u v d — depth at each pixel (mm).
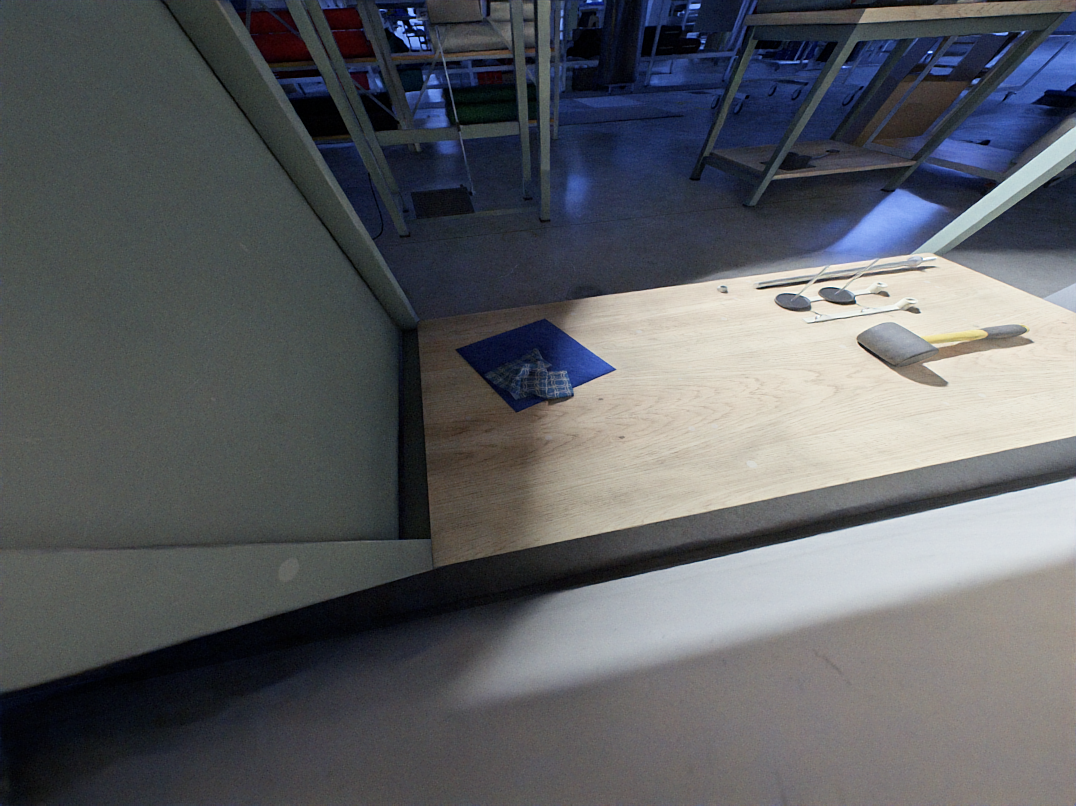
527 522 385
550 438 463
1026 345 556
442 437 470
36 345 128
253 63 295
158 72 232
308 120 2032
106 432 142
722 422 471
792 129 1156
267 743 149
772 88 3269
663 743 97
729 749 90
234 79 302
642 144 2214
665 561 455
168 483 160
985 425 453
